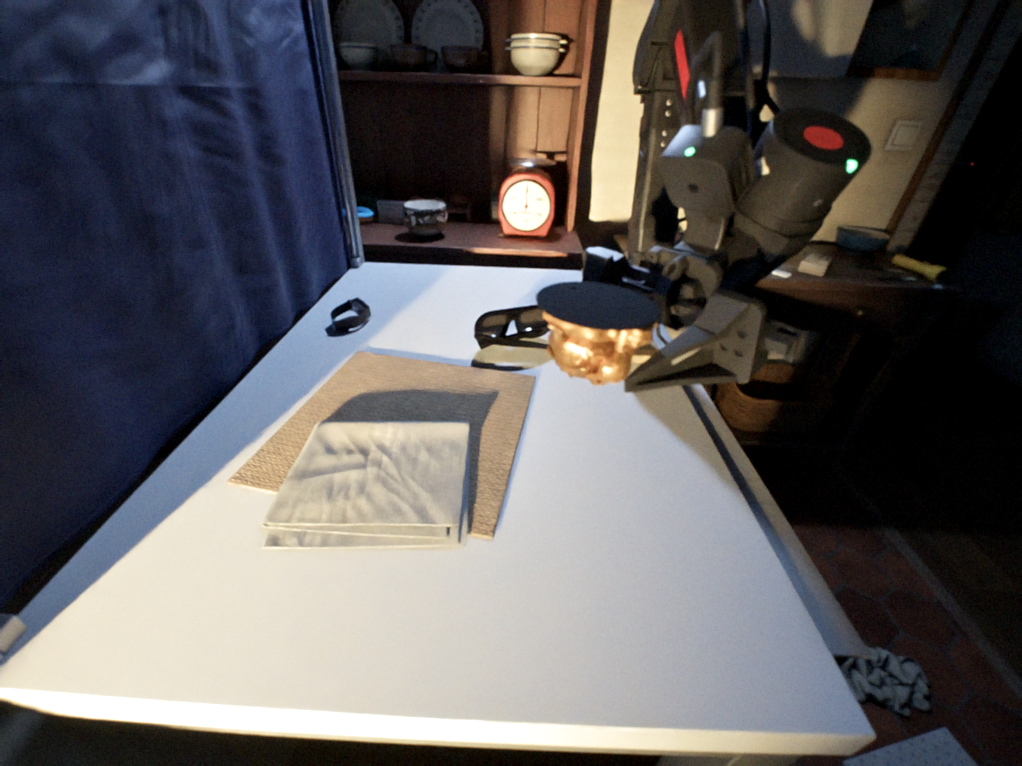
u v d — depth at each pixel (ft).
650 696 0.907
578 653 0.976
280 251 2.202
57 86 1.074
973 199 12.575
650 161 1.704
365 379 1.873
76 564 1.113
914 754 3.005
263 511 1.279
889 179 4.445
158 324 1.441
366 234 3.828
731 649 0.991
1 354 0.973
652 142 1.683
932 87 3.986
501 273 3.071
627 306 0.843
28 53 1.001
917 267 3.979
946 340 7.621
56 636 0.963
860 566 4.307
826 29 3.403
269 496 1.327
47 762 1.237
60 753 1.276
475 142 4.361
